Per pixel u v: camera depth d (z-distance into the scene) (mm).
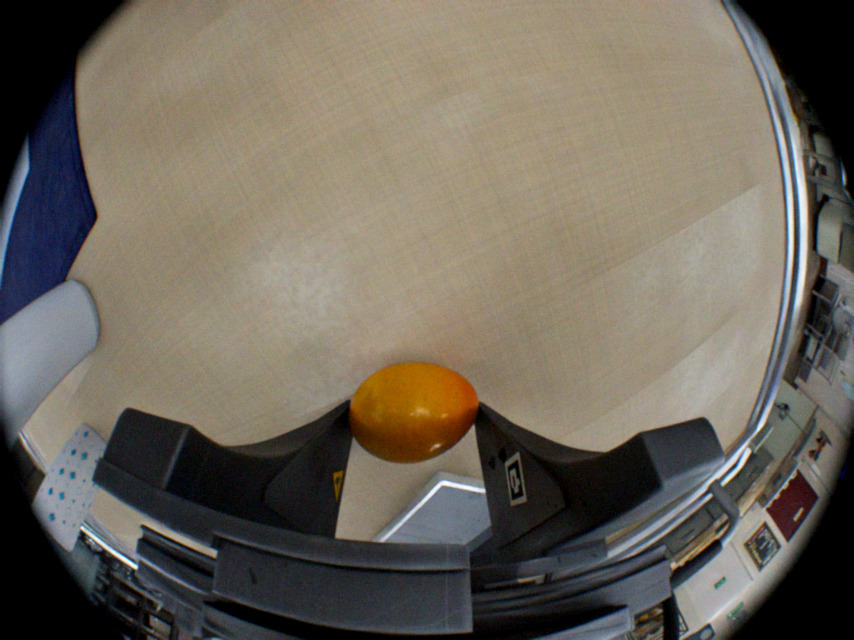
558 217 131
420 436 114
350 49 91
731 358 201
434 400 119
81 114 59
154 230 107
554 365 165
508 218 129
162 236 109
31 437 143
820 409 1701
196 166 100
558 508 58
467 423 127
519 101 108
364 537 219
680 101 107
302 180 113
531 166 121
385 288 136
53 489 65
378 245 128
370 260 130
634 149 120
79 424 144
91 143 73
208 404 149
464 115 109
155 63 68
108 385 134
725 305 171
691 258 149
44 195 66
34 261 79
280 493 62
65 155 64
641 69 100
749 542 1519
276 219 117
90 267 103
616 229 137
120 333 123
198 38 70
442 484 177
